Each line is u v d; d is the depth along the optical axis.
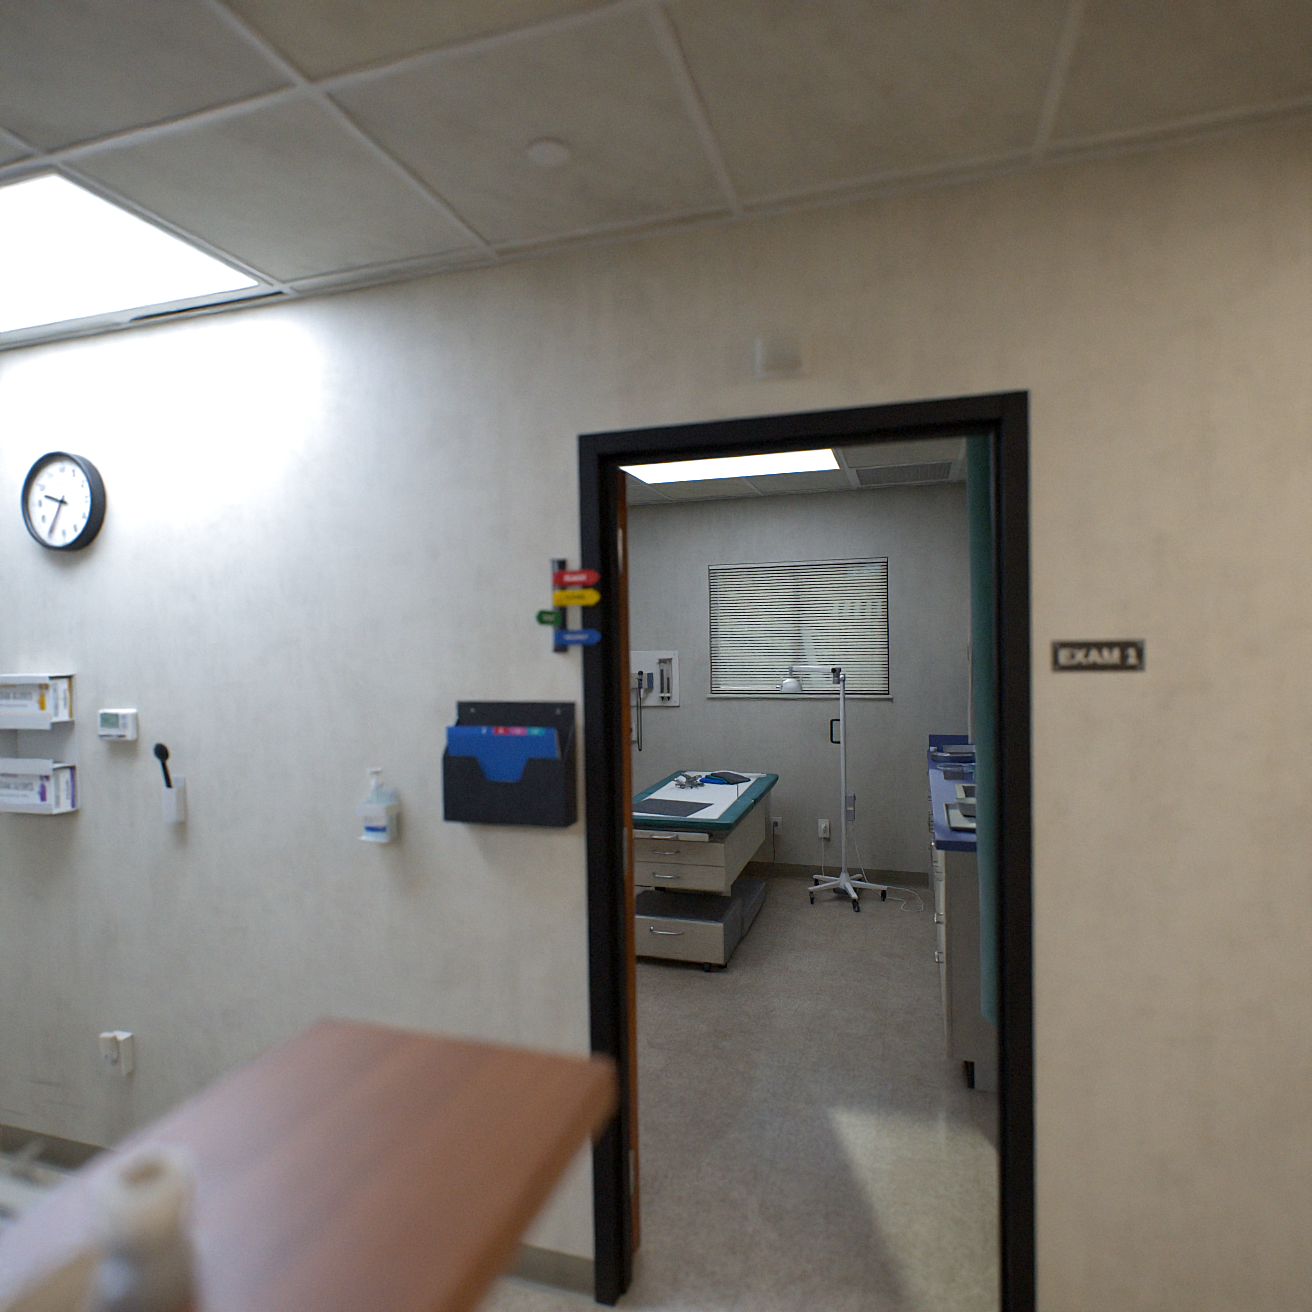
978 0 1.238
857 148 1.610
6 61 1.330
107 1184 0.483
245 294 2.218
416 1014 2.193
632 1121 2.183
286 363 2.264
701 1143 2.681
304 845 2.289
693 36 1.302
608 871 2.025
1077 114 1.516
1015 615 1.708
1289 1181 1.597
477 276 2.079
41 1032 2.621
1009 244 1.704
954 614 5.220
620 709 2.073
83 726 2.531
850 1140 2.683
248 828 2.347
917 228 1.757
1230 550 1.599
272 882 2.326
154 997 2.472
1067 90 1.448
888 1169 2.534
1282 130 1.555
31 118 1.474
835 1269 2.139
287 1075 0.744
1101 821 1.680
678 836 4.037
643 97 1.447
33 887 2.615
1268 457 1.576
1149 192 1.624
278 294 2.266
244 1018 2.370
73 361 2.503
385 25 1.267
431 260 2.040
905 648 5.316
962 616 5.206
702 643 5.727
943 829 3.142
